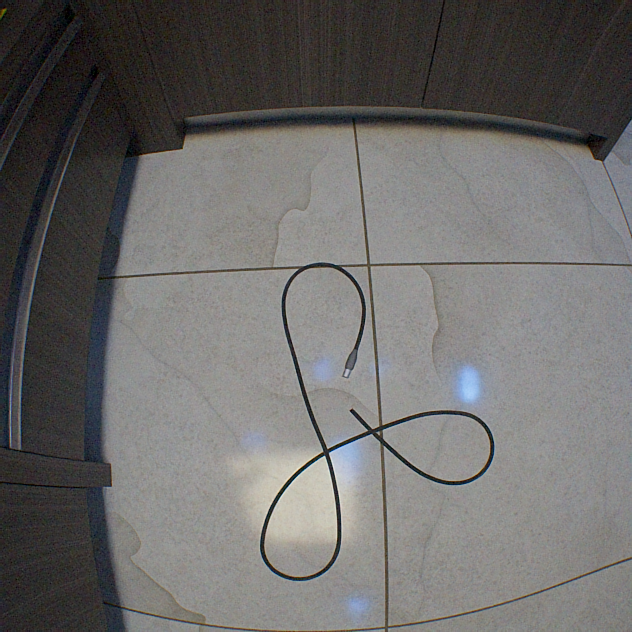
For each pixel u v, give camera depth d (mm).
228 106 720
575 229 760
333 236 748
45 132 425
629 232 764
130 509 589
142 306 705
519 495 596
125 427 635
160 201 777
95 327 692
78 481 495
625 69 543
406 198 775
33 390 423
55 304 492
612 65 542
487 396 653
